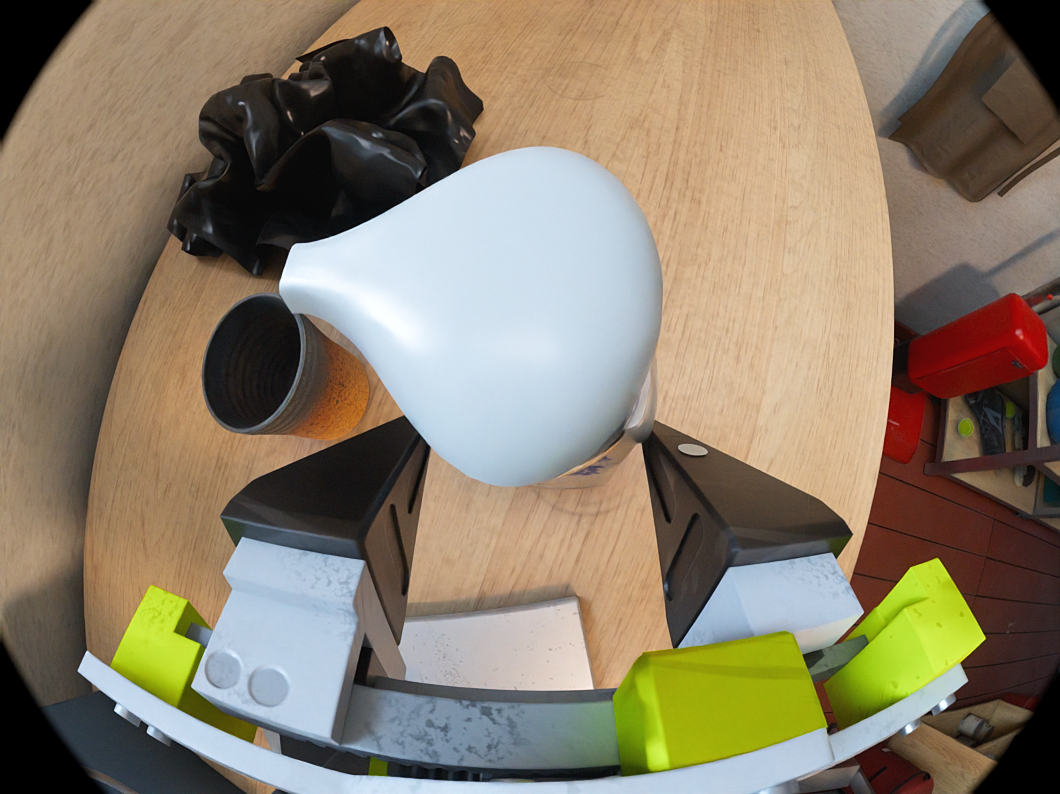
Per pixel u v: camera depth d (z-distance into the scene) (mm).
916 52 323
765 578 57
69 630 175
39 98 71
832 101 258
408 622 188
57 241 148
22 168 87
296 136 211
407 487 83
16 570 122
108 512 212
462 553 203
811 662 55
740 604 53
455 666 183
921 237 704
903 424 992
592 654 190
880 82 432
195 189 182
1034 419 554
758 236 230
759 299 222
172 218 222
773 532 60
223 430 220
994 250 555
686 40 273
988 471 907
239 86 163
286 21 260
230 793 152
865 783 538
